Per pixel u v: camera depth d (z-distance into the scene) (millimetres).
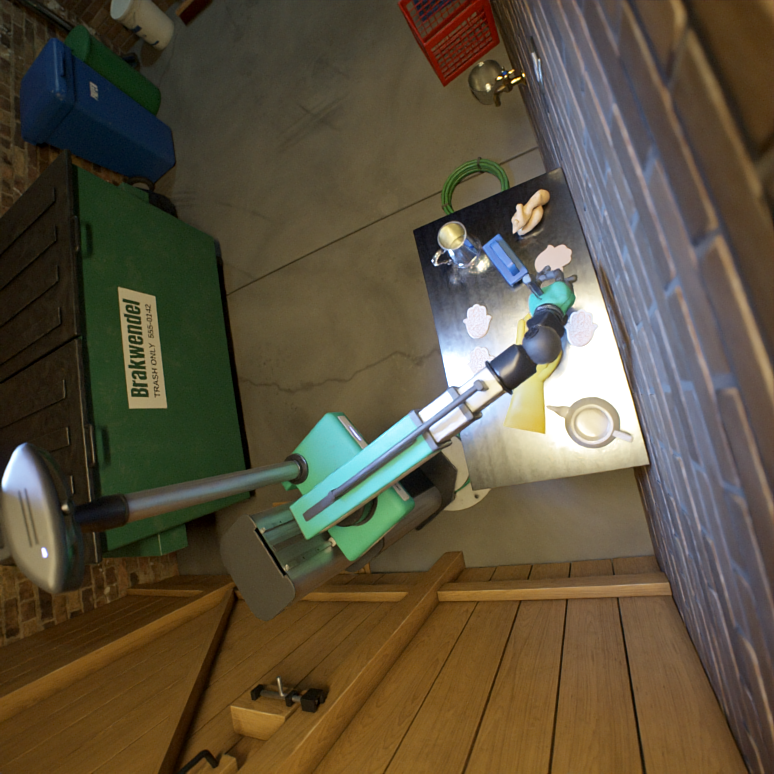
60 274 1673
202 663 1243
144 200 2205
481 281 1145
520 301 1092
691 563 702
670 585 1192
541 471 1048
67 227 1666
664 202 345
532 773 688
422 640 1251
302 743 795
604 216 654
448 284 1190
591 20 390
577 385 1017
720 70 200
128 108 2691
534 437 1060
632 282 593
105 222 1872
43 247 1741
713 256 273
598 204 693
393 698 987
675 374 484
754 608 389
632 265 567
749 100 180
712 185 245
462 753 766
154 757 835
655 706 771
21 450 556
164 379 1979
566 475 1019
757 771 539
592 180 679
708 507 486
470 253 1117
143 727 1044
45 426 1678
